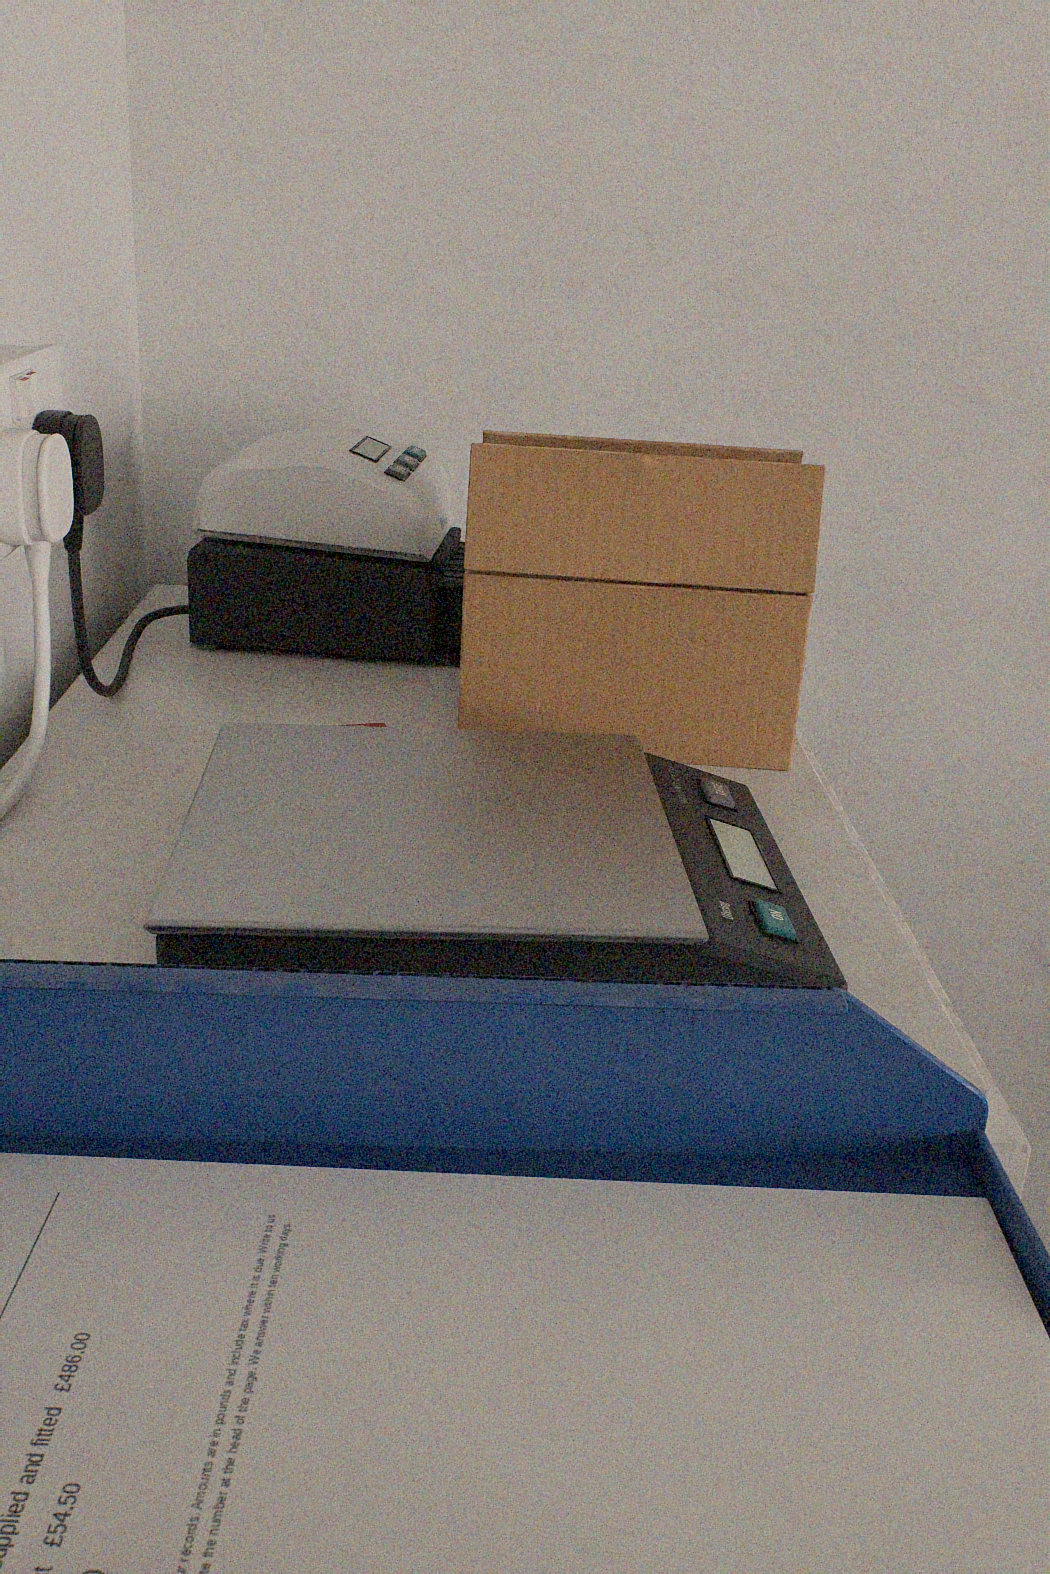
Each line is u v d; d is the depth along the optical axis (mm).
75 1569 302
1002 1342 377
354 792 637
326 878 558
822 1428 348
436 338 1079
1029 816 1237
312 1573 304
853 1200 427
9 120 769
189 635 927
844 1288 393
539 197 1045
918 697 1194
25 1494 318
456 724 831
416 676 906
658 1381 358
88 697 837
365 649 917
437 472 966
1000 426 1114
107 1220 401
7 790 688
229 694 856
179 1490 321
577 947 539
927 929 1275
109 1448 330
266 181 1036
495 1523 318
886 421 1111
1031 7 1008
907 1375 365
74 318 906
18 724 828
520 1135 445
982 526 1143
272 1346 362
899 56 1017
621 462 748
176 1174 421
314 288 1063
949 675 1188
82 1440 332
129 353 1049
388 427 1102
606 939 532
